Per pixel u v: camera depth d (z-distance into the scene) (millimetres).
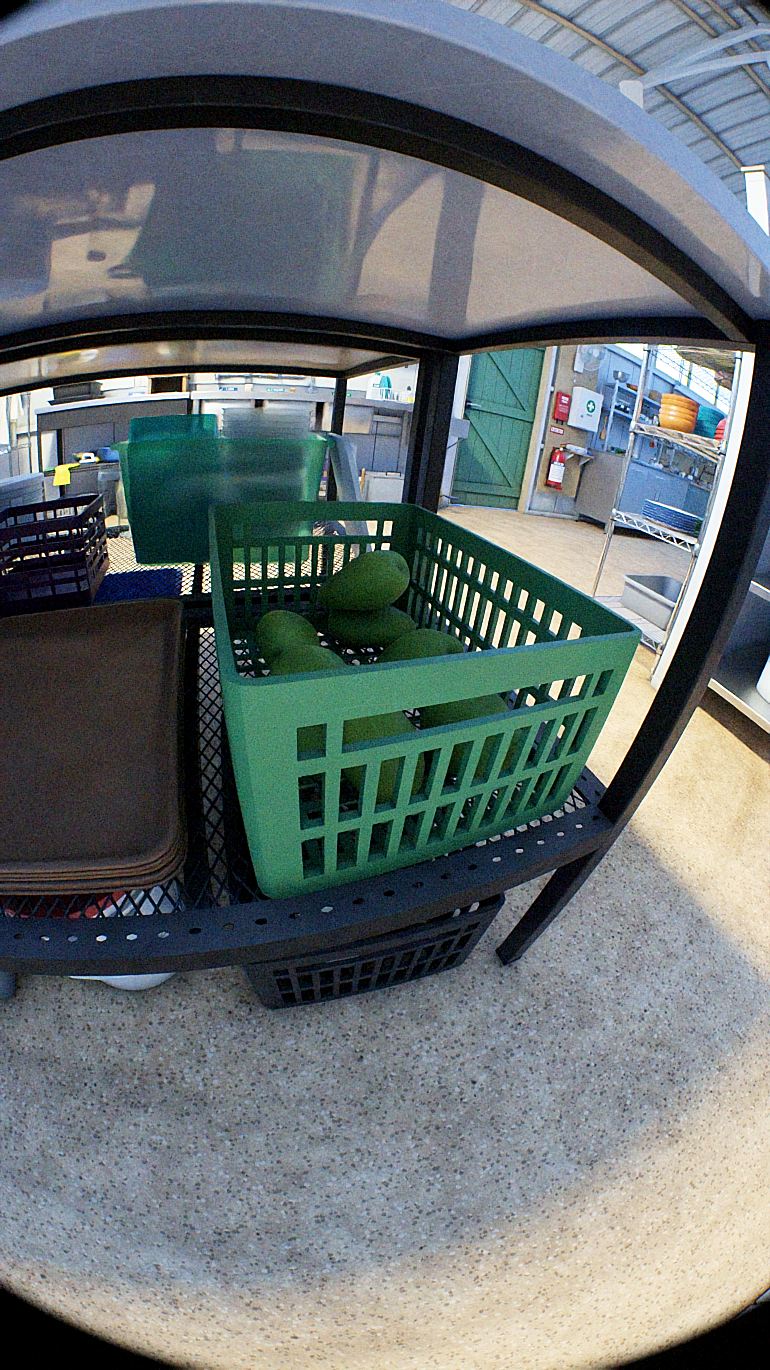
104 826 273
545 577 406
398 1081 397
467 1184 251
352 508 607
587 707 320
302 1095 362
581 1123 319
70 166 72
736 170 1108
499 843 360
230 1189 209
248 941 252
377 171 135
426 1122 341
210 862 682
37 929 205
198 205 157
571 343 379
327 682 206
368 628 581
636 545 4078
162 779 317
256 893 289
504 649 252
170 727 357
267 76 52
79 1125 214
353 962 430
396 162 125
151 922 245
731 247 114
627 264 189
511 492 4351
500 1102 367
